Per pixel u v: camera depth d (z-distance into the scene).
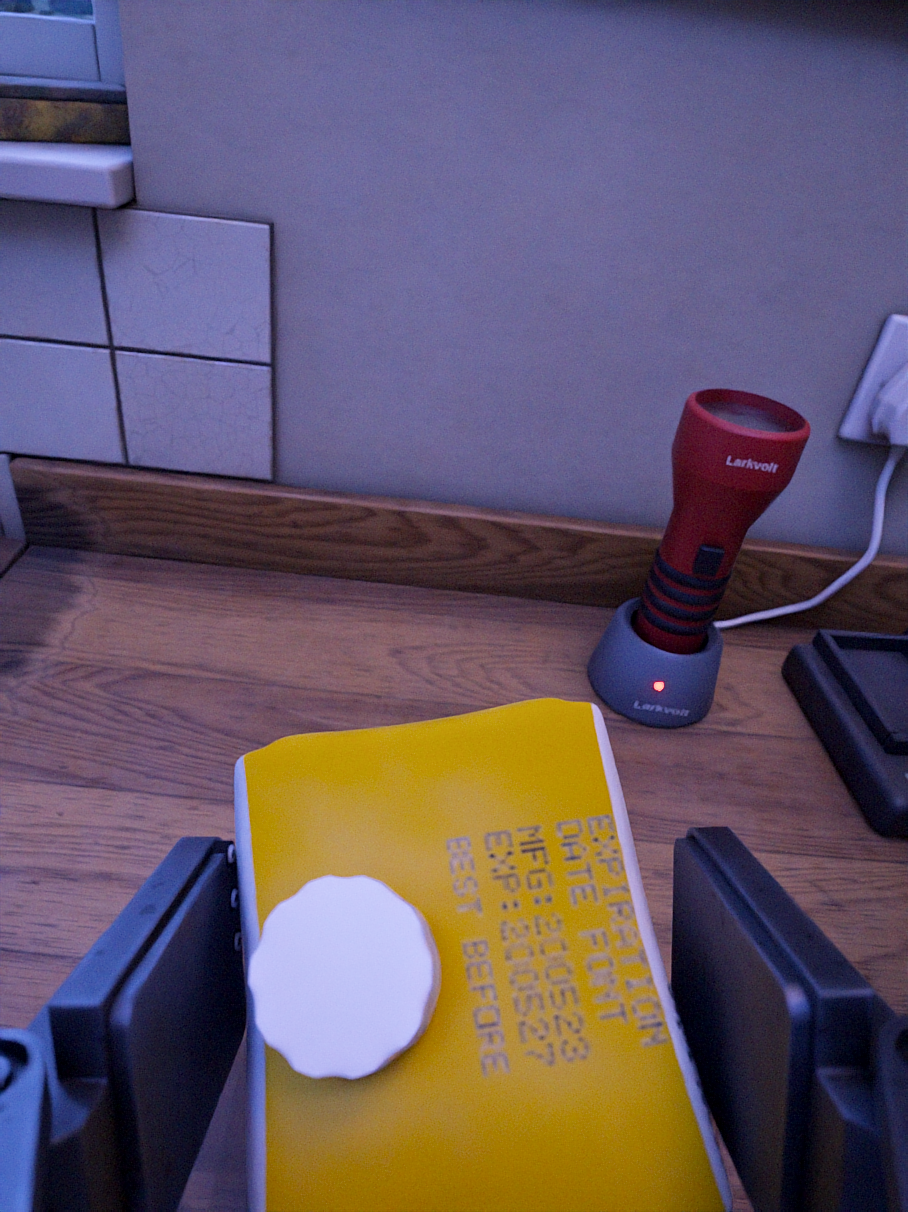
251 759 0.106
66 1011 0.069
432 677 0.508
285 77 0.412
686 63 0.401
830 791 0.462
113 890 0.359
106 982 0.072
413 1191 0.081
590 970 0.093
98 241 0.461
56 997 0.070
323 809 0.102
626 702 0.490
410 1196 0.081
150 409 0.522
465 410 0.523
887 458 0.532
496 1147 0.083
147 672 0.482
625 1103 0.085
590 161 0.431
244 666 0.496
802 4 0.383
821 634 0.525
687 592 0.453
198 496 0.548
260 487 0.550
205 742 0.440
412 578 0.585
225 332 0.489
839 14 0.385
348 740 0.107
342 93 0.415
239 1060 0.305
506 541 0.562
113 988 0.072
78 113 0.465
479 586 0.587
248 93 0.417
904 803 0.421
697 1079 0.089
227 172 0.441
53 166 0.415
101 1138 0.068
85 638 0.501
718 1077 0.089
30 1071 0.063
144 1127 0.073
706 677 0.479
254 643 0.516
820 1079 0.067
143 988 0.074
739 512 0.412
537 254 0.462
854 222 0.444
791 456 0.391
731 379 0.503
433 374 0.509
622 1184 0.081
